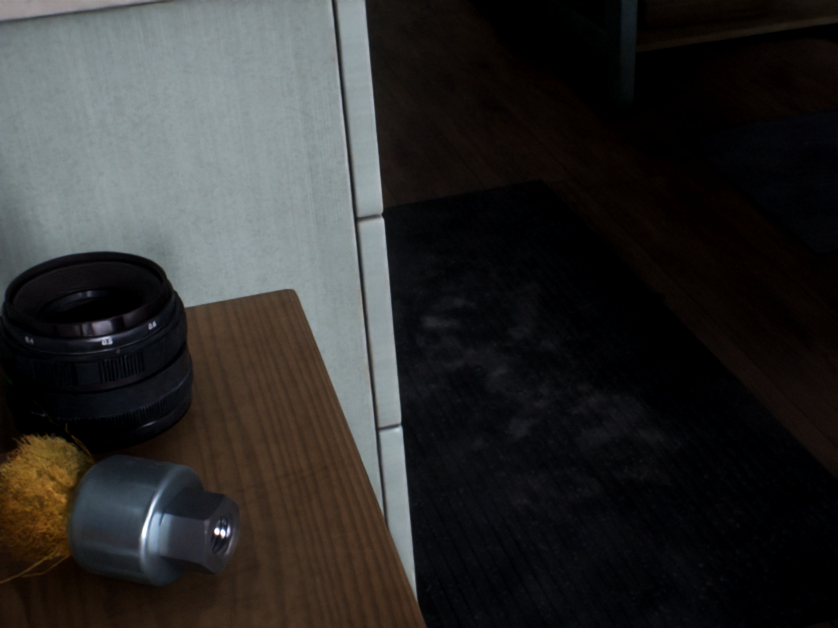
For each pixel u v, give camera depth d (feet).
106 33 2.010
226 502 1.155
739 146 8.055
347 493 1.298
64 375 1.293
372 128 2.244
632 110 8.657
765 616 4.378
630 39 8.369
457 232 7.168
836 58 9.472
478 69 9.690
